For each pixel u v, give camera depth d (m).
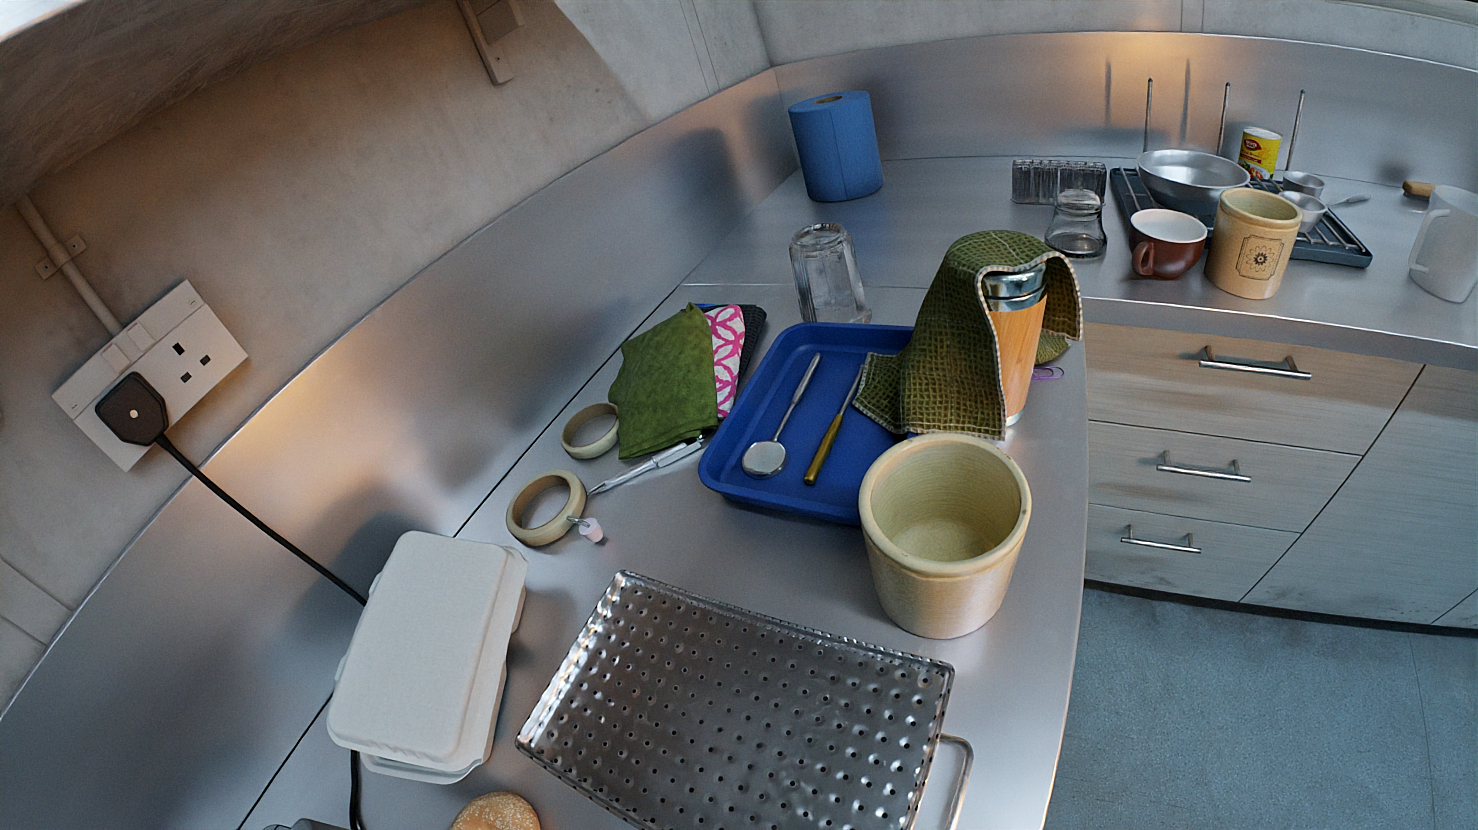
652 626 0.406
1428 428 0.406
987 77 0.894
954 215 0.826
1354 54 0.469
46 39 0.083
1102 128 0.848
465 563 0.411
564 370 0.690
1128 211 0.693
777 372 0.608
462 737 0.308
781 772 0.294
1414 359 0.354
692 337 0.592
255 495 0.356
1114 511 0.848
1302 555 0.670
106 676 0.222
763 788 0.288
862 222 0.892
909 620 0.330
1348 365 0.447
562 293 0.669
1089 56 0.764
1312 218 0.468
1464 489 0.401
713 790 0.294
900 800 0.261
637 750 0.327
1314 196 0.511
